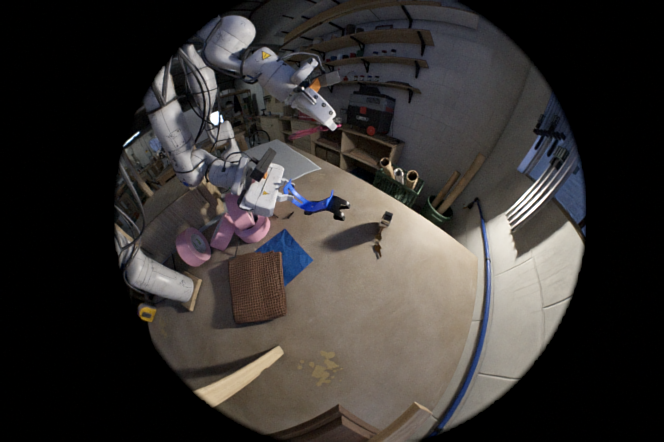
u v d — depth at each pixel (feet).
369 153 6.076
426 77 2.627
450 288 1.025
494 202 1.881
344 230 1.420
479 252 1.749
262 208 0.749
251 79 0.354
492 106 1.746
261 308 0.708
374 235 1.422
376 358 0.605
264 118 9.251
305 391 0.350
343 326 0.781
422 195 5.933
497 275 1.030
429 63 2.164
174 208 0.632
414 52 2.118
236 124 11.037
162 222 0.502
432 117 3.544
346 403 0.308
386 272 1.140
